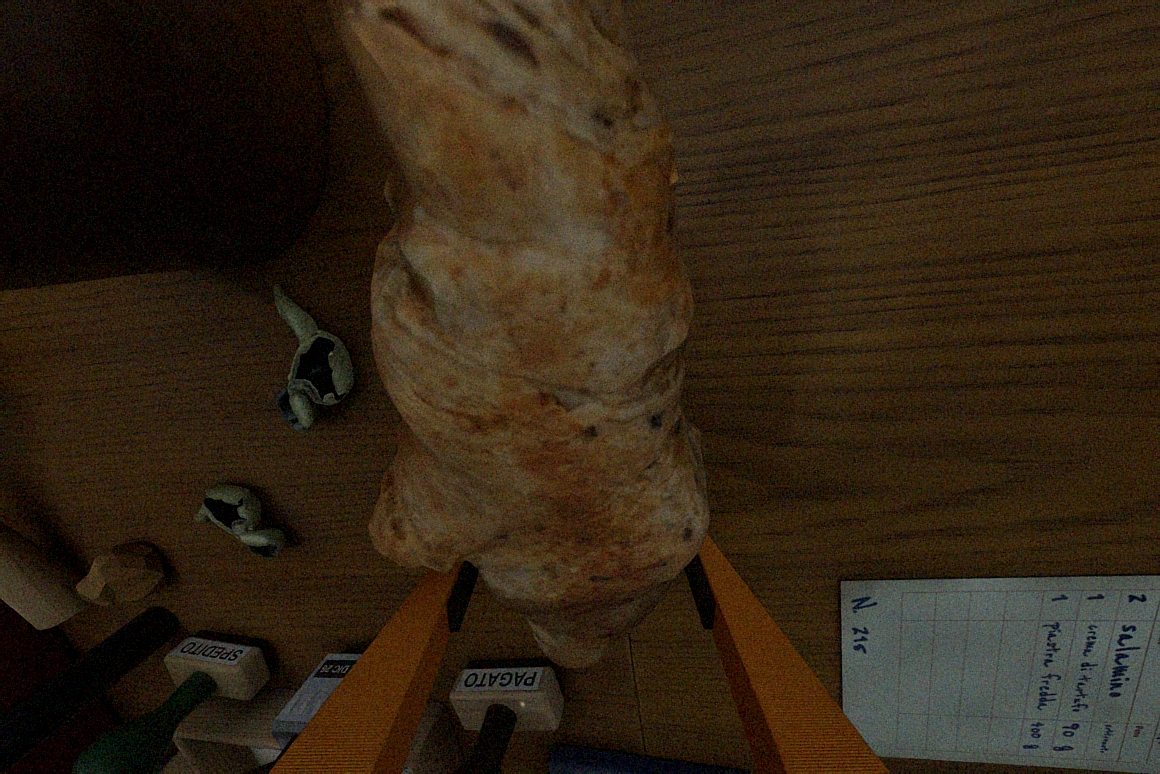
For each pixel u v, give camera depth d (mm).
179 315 187
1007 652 170
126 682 297
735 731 211
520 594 84
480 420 54
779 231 136
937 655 175
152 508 232
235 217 134
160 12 97
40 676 277
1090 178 118
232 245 145
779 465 162
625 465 63
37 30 78
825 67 121
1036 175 120
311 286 171
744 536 174
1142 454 139
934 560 163
